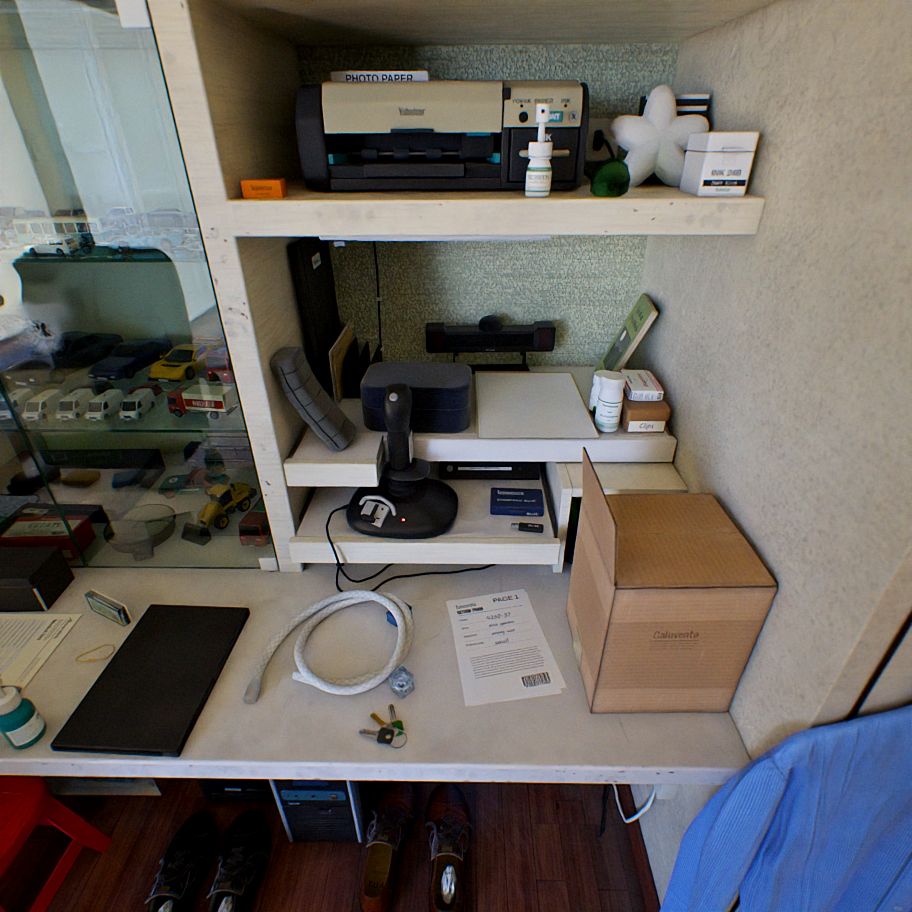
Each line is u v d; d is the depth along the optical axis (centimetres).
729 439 78.8
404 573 103.5
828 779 60.1
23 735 73.1
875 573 50.7
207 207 70.8
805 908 71.7
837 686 56.7
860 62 52.8
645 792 114.8
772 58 68.0
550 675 83.5
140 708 77.6
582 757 72.8
